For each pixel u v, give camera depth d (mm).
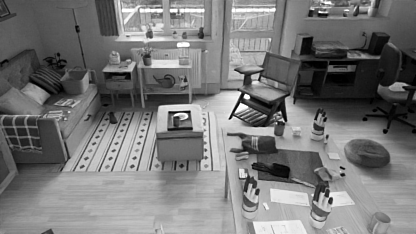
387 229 1654
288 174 1986
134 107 4405
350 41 4409
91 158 3367
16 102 3149
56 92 3755
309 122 4040
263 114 4083
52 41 4386
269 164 2085
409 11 4208
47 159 3151
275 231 1626
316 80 4503
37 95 3525
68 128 3201
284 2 4259
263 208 1773
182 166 3240
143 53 3990
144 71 4418
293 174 2024
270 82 4873
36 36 4249
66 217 2664
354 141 3393
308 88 4581
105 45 4418
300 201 1821
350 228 1656
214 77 4677
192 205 2773
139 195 2884
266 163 2121
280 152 2232
